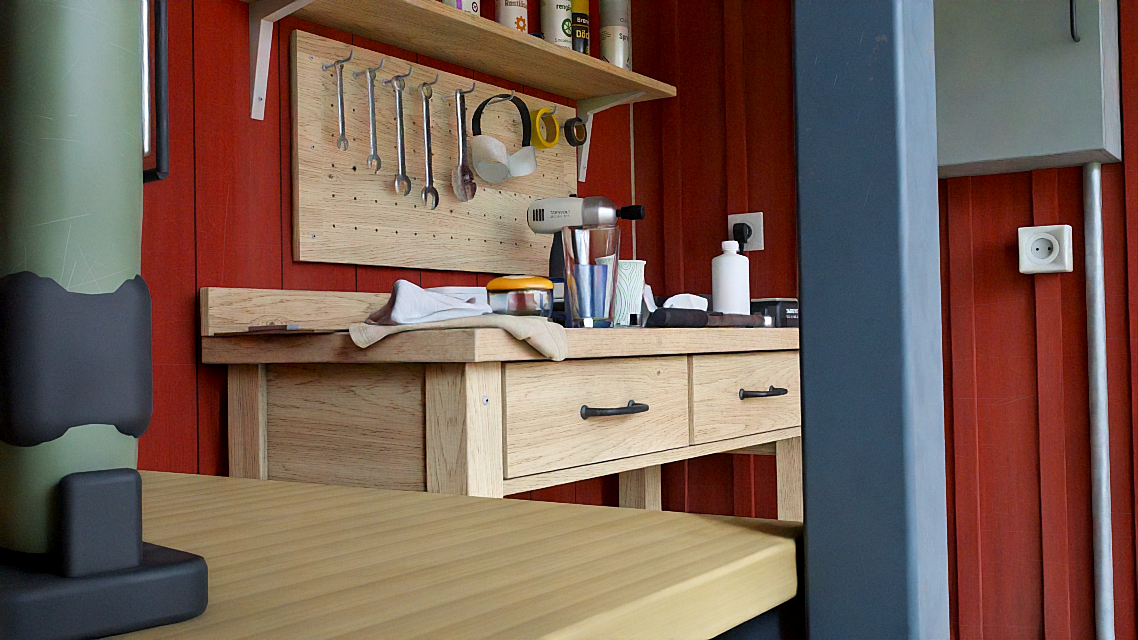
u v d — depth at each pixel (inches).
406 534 14.65
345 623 10.02
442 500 17.76
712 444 76.50
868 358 13.14
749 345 77.61
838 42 13.37
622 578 11.69
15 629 9.10
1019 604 88.01
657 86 95.93
